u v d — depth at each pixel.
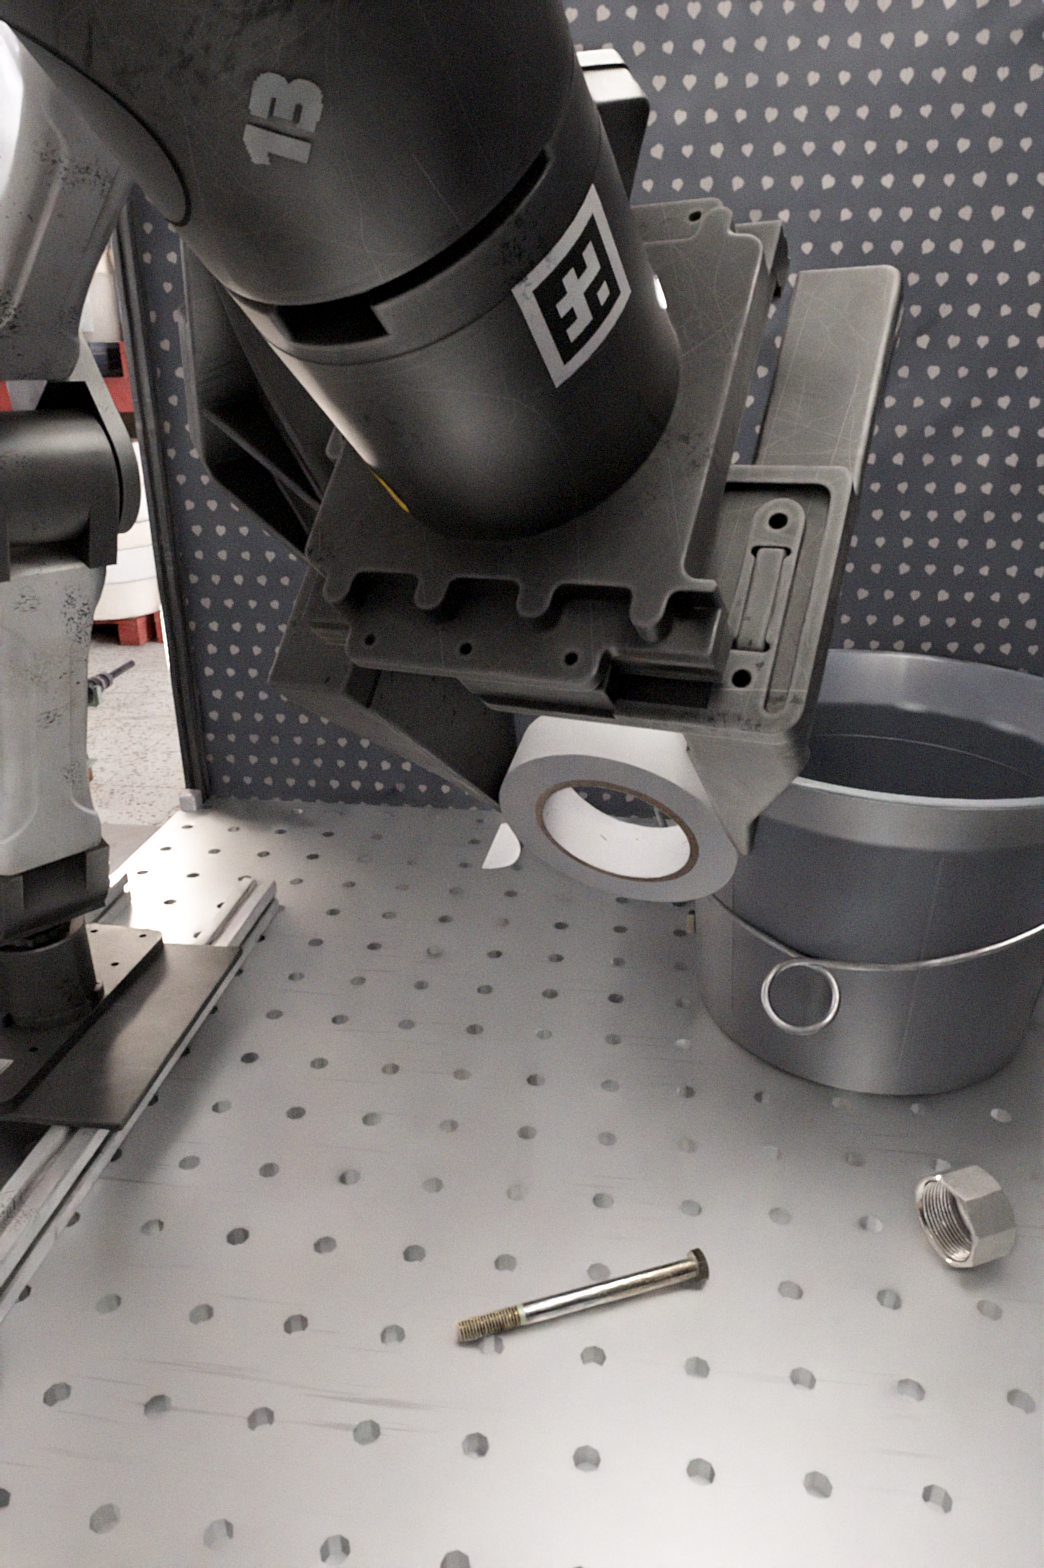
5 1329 0.518
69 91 0.111
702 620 0.164
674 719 0.173
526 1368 0.498
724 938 0.707
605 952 0.843
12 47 0.335
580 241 0.136
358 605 0.190
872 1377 0.493
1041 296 0.858
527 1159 0.628
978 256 0.853
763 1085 0.690
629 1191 0.603
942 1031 0.652
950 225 0.847
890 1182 0.609
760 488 0.184
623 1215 0.587
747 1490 0.444
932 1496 0.449
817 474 0.178
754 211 0.860
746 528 0.182
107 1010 0.709
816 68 0.817
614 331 0.150
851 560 0.958
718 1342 0.511
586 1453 0.465
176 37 0.098
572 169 0.130
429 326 0.133
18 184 0.377
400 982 0.804
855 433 0.186
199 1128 0.653
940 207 0.843
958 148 0.826
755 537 0.179
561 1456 0.458
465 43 0.109
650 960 0.832
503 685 0.183
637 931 0.873
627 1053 0.722
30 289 0.424
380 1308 0.530
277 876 0.967
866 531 0.947
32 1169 0.579
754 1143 0.639
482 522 0.172
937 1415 0.475
